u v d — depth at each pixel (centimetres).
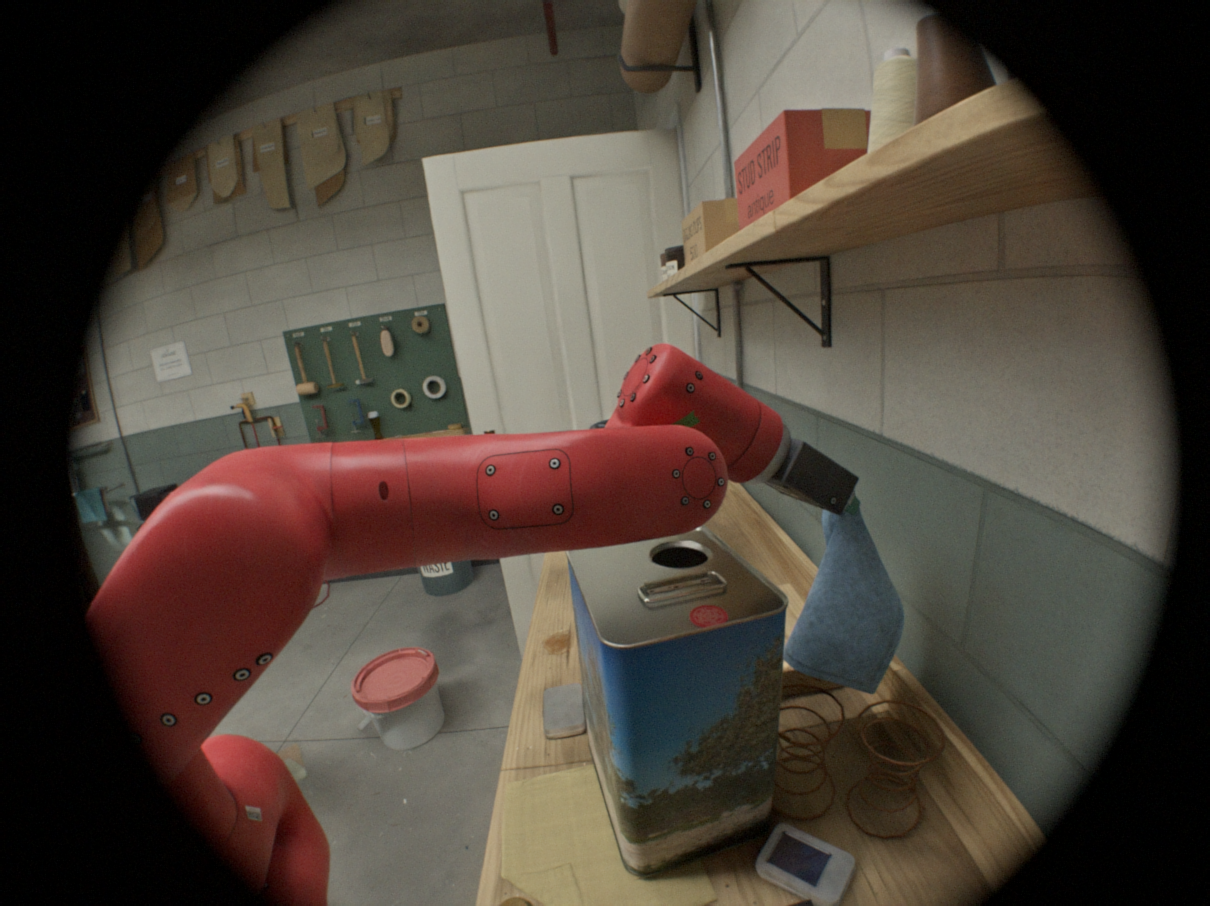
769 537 109.7
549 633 91.2
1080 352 33.0
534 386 178.0
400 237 257.1
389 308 267.9
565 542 29.1
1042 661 39.8
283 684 213.8
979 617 48.7
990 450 44.9
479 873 125.1
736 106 99.2
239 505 19.4
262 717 191.9
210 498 19.0
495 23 214.2
